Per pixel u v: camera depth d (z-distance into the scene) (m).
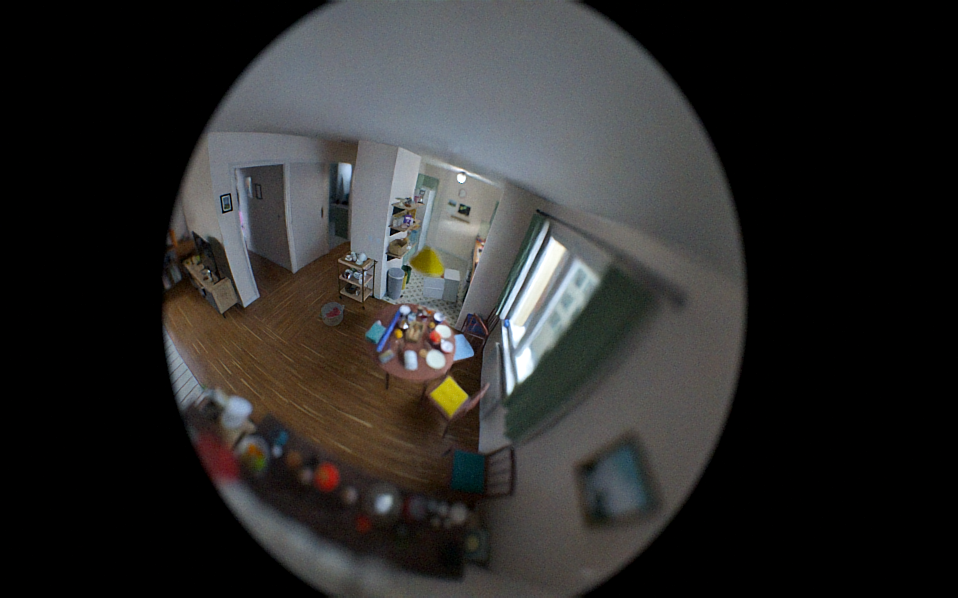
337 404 1.756
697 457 0.198
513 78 0.215
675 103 0.074
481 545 0.850
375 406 1.928
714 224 0.162
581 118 0.233
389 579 0.215
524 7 0.078
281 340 1.980
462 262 6.141
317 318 2.535
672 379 0.389
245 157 1.301
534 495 0.821
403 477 1.443
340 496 0.686
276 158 1.799
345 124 0.997
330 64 0.230
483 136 0.650
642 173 0.256
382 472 1.413
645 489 0.303
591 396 0.775
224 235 1.390
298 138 2.015
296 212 2.666
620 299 0.622
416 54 0.208
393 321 2.033
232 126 0.699
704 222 0.190
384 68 0.264
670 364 0.415
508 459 1.274
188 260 1.370
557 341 0.974
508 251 2.624
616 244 0.862
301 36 0.119
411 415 2.002
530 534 0.663
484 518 1.144
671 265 0.486
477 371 2.858
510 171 1.263
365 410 1.845
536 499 0.788
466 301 3.159
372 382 2.148
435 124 0.681
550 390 0.962
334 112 0.671
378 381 2.191
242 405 0.629
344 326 2.641
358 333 2.649
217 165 0.962
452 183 5.225
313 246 3.467
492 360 2.345
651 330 0.542
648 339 0.547
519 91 0.248
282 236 2.704
